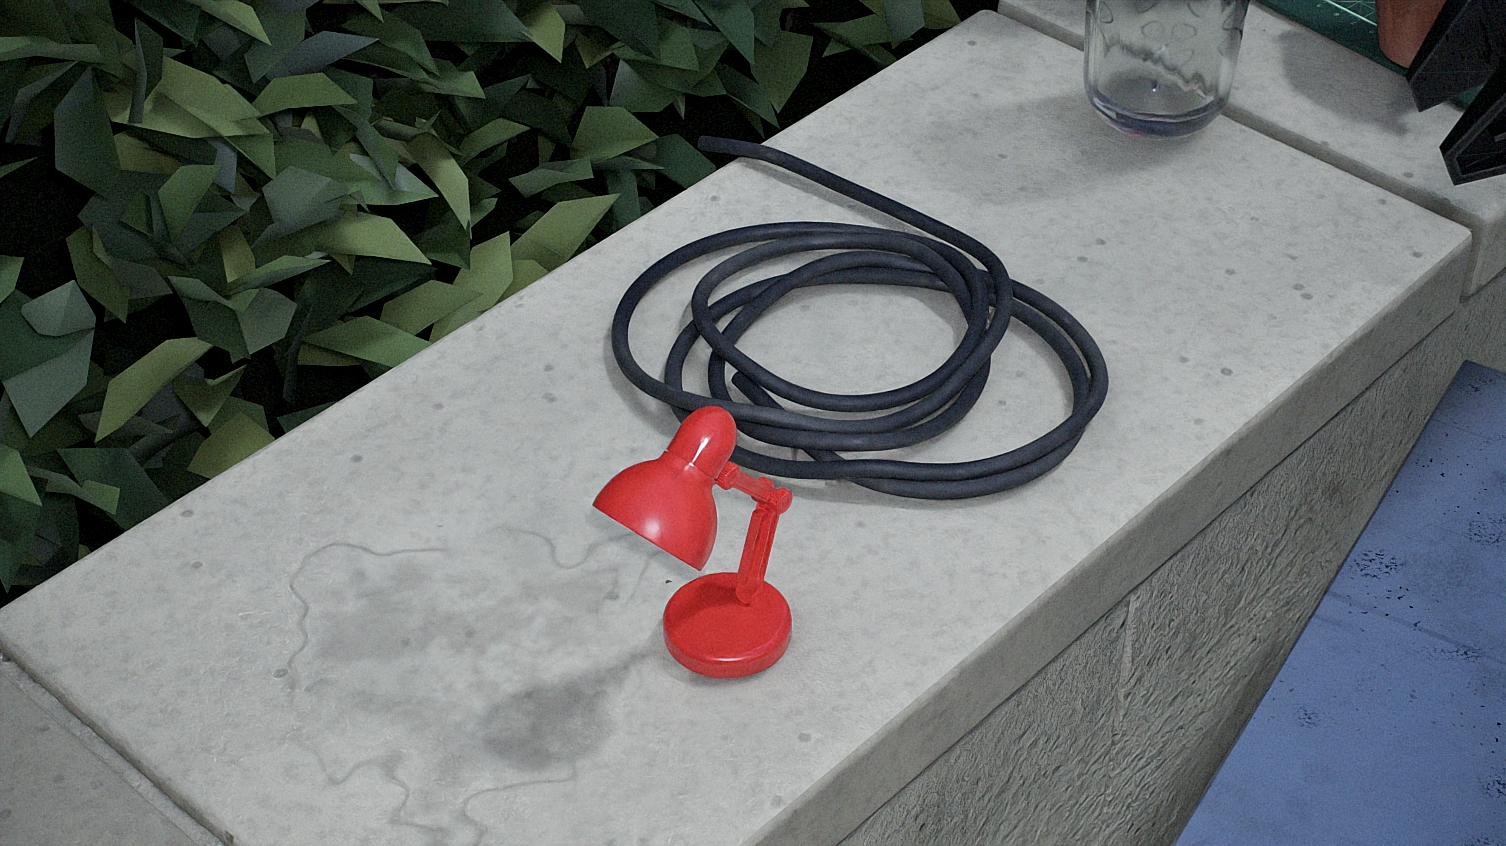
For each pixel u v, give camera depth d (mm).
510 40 1181
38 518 974
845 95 1076
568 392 923
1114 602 889
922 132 1053
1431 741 892
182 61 1229
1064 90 1078
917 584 844
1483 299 1133
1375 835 859
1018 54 1100
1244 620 1087
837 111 1066
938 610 834
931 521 868
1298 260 983
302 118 1139
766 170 1032
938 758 910
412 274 1169
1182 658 1051
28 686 819
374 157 1073
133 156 1079
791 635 821
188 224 1045
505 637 826
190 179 984
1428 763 884
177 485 1080
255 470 890
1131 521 871
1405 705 905
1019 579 845
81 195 1219
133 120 993
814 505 875
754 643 807
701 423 752
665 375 919
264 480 886
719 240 982
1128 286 970
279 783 777
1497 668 919
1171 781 1110
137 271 1022
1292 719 900
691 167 1367
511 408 916
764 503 810
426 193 1135
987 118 1061
